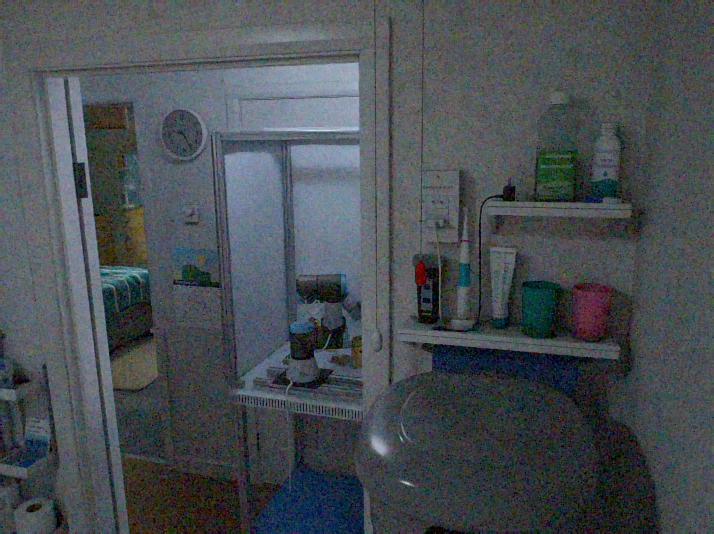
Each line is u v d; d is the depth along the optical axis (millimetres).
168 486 3185
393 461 809
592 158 1115
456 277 1275
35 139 1501
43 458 1665
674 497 766
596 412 1251
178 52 1335
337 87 2611
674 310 821
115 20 1376
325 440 3031
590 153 1147
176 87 2849
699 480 663
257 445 3141
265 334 2582
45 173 1528
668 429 819
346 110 2637
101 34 1394
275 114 2736
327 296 2098
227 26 1302
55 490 1755
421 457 813
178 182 2956
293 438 3088
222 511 2967
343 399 2151
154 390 4398
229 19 1297
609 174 1098
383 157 1250
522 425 889
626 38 1088
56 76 1492
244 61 1341
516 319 1257
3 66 1493
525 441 844
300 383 2200
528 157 1181
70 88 1593
